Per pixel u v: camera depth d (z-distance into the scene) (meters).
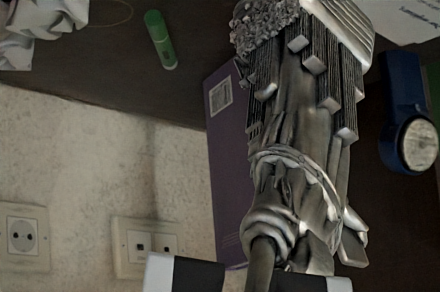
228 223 0.877
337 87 0.216
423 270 0.965
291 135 0.199
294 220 0.177
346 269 1.039
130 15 0.765
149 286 0.143
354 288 1.026
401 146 0.868
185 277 0.146
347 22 0.240
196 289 0.144
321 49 0.223
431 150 0.891
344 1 0.246
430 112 1.004
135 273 0.994
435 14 0.807
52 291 0.904
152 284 0.143
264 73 0.220
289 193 0.180
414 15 0.807
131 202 1.031
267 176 0.189
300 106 0.208
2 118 0.910
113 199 1.009
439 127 1.151
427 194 0.979
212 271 0.149
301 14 0.228
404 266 0.984
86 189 0.980
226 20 0.794
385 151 0.883
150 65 0.893
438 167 0.984
